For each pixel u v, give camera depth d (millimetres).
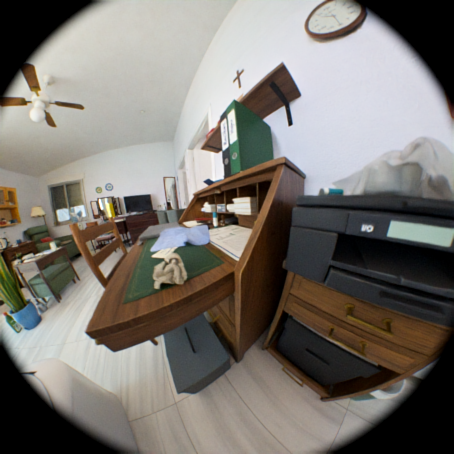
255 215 420
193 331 373
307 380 154
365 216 74
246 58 333
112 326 71
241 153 324
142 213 2213
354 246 134
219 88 628
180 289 147
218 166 917
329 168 287
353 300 113
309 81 202
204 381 201
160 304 116
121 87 633
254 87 263
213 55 516
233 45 328
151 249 303
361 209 89
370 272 72
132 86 708
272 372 266
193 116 1184
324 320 158
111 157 1796
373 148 147
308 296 200
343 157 236
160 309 111
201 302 154
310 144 316
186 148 1606
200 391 205
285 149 411
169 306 119
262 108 369
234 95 537
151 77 712
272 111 381
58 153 745
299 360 223
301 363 213
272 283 292
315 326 177
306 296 205
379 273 60
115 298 111
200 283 160
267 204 205
